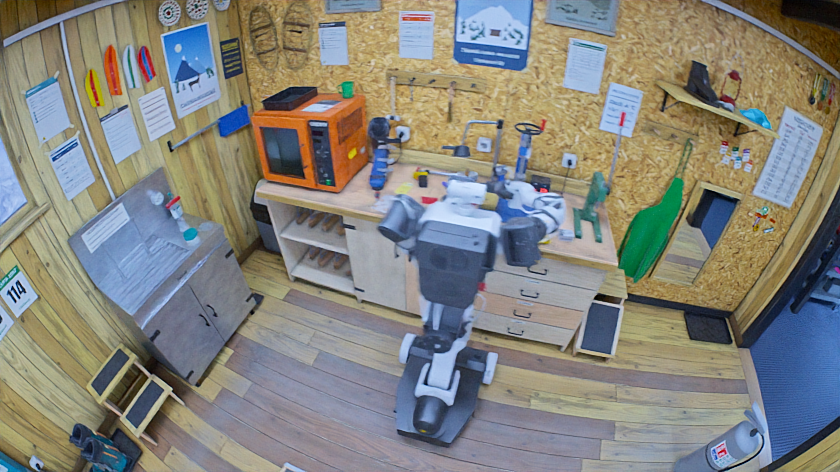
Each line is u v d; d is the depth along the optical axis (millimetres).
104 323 1455
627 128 1741
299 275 2578
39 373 929
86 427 1092
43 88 855
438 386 1672
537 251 1086
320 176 1975
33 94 806
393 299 2305
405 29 1835
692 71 1307
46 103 900
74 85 1034
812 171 1250
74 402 1144
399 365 2085
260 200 2624
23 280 890
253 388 1872
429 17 1753
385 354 2150
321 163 1915
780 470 853
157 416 1569
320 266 2666
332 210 1939
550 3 1483
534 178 1961
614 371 1964
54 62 871
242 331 2223
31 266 948
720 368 1810
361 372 2034
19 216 890
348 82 1990
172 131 1817
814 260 1260
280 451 1560
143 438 1414
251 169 2698
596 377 1945
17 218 877
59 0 740
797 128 1184
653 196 1918
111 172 1427
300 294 2545
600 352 1996
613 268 1560
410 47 1895
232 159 2449
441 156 2241
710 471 1033
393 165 2330
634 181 1916
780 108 1204
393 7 1773
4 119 671
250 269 2738
